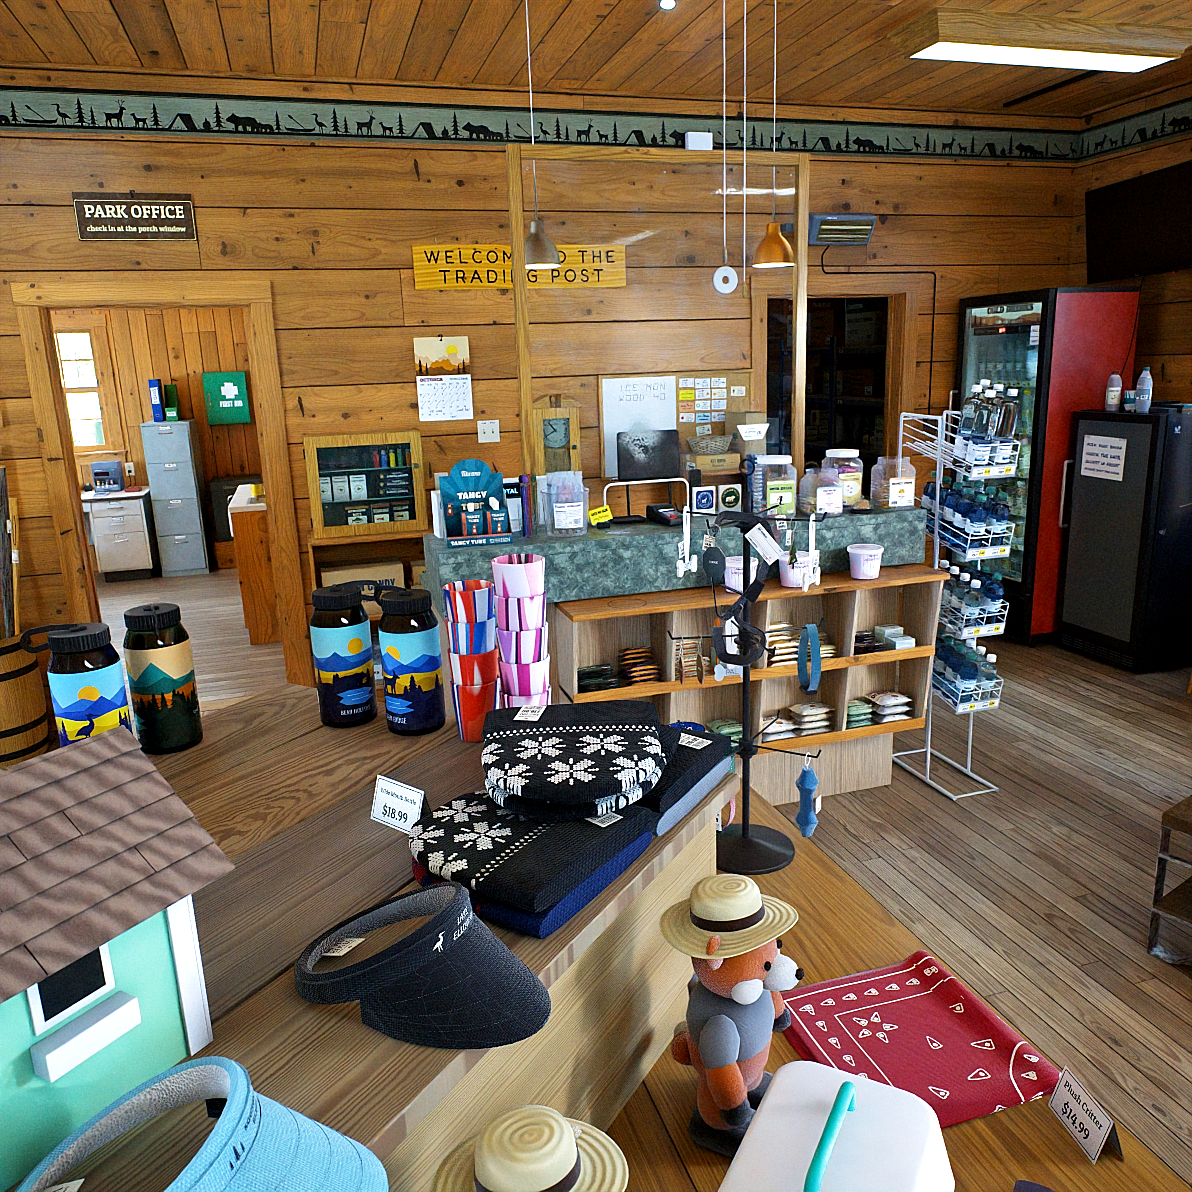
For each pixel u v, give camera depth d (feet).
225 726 4.932
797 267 11.404
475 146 15.590
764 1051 3.384
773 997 3.611
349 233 15.313
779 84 16.011
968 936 9.321
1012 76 16.021
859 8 12.592
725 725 11.312
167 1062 2.502
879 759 12.503
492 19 12.524
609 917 3.214
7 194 13.841
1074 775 12.717
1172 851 10.740
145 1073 2.446
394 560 16.121
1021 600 18.006
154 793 2.508
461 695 4.531
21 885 2.164
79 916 2.191
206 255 14.776
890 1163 2.556
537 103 15.729
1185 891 9.007
